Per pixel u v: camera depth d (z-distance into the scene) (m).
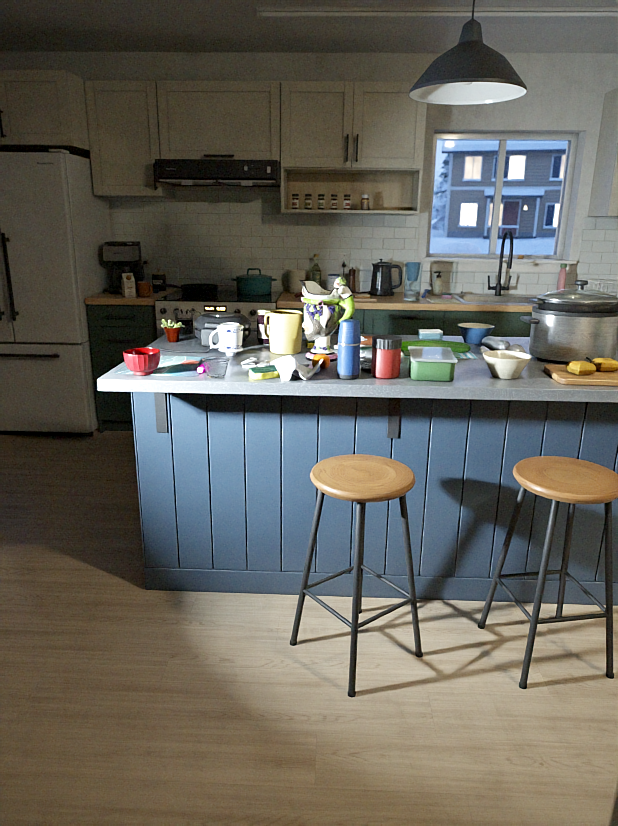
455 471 2.243
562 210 4.364
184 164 3.801
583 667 2.044
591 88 4.014
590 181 4.181
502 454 2.217
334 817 1.518
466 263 4.361
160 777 1.621
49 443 4.018
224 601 2.374
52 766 1.650
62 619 2.256
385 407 2.181
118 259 4.076
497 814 1.531
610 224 4.250
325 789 1.593
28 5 3.195
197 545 2.376
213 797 1.567
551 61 3.977
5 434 4.172
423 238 4.333
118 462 3.719
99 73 4.102
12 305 3.770
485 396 1.885
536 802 1.564
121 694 1.903
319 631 2.207
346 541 2.345
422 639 2.172
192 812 1.527
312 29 3.535
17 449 3.907
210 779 1.617
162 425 2.229
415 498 2.281
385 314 3.887
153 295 4.097
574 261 4.287
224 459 2.265
